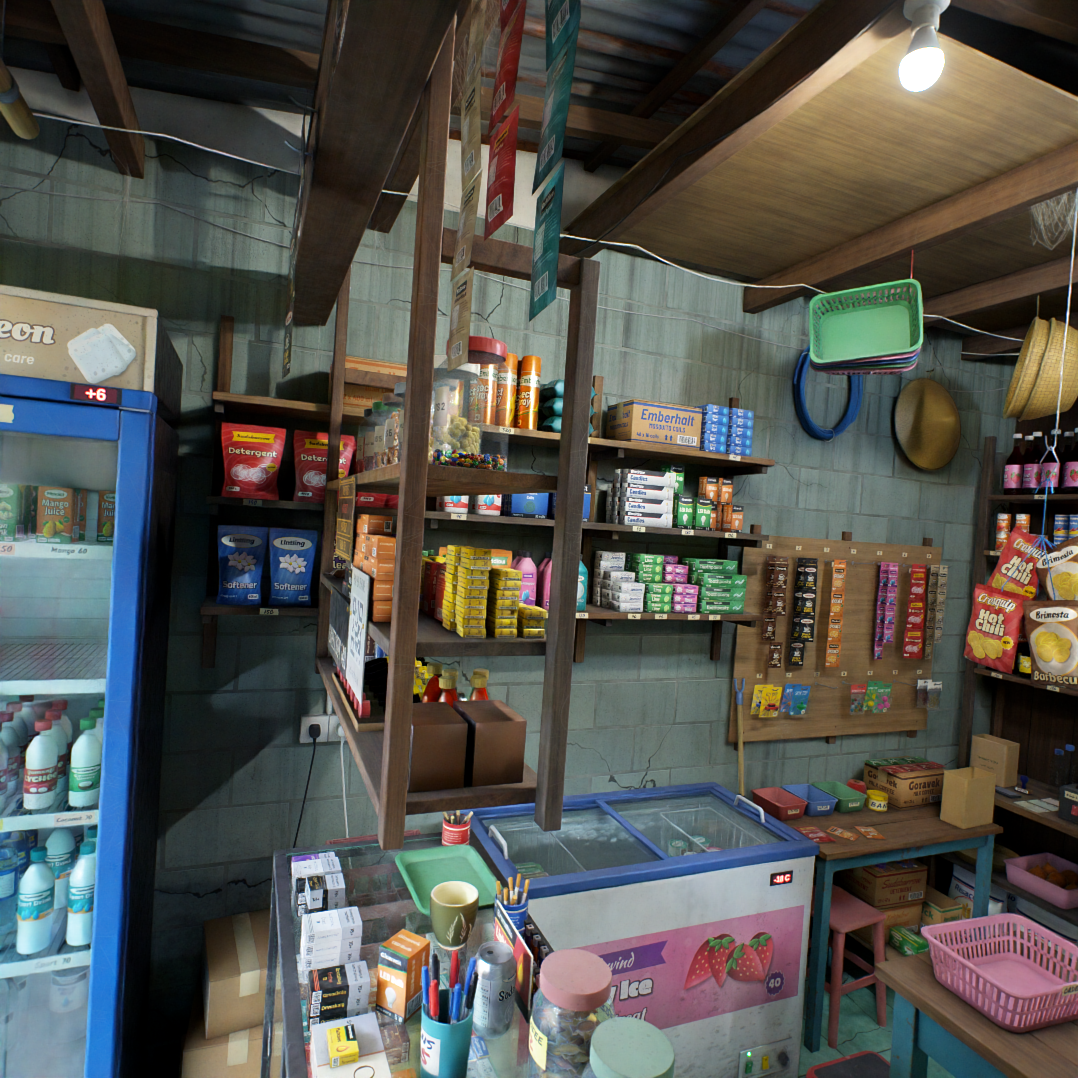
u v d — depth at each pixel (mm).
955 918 2901
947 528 3298
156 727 1856
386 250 2255
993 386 3368
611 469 2604
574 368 1021
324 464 1997
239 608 1900
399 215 2263
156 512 1611
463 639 1036
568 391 1036
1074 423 3199
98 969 1460
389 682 958
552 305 2480
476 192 769
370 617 1175
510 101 661
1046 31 1711
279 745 2207
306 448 1991
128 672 1453
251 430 1941
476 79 768
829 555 2986
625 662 2669
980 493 3308
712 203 2106
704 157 1666
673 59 1967
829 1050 2531
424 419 937
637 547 2664
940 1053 1644
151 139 1990
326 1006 1026
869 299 2196
